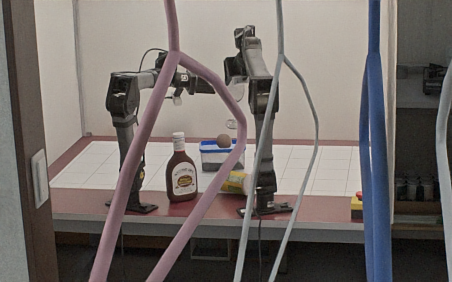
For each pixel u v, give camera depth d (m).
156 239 4.599
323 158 3.721
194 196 3.321
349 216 3.123
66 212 3.242
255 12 3.868
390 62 2.903
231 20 3.894
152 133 4.096
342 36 3.833
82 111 4.107
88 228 3.252
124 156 3.210
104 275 0.449
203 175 3.570
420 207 4.392
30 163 2.071
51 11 3.732
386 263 0.432
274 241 4.658
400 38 4.537
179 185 3.283
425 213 4.400
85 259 4.094
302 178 3.500
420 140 4.661
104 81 4.067
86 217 3.230
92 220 3.230
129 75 3.145
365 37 3.818
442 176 0.682
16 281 2.136
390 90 2.928
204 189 3.419
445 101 0.681
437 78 4.140
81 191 3.445
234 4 3.873
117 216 0.469
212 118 4.029
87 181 3.544
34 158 2.076
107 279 4.420
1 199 2.083
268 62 3.918
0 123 2.030
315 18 3.831
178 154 3.273
